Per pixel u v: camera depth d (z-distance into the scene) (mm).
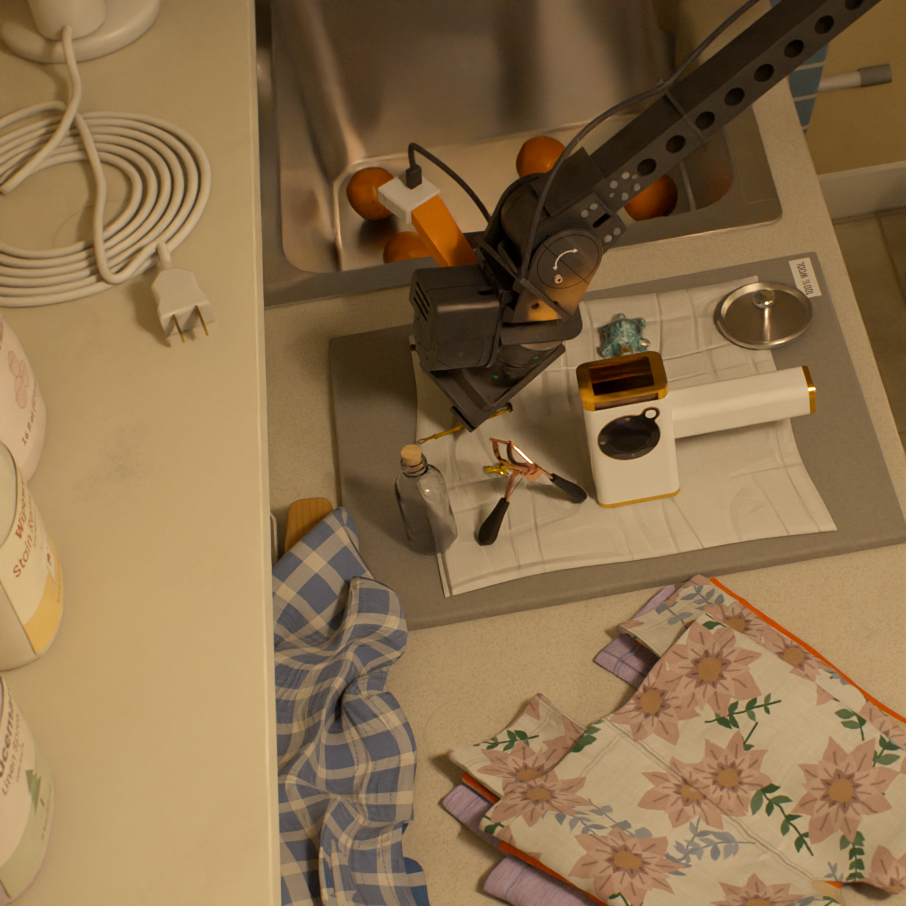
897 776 1445
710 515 1662
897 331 3093
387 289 1910
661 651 1551
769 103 2020
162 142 1246
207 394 1096
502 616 1638
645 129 1559
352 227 2363
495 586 1643
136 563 1023
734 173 1952
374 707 1545
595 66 2383
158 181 1221
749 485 1678
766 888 1414
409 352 1833
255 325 1128
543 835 1441
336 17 2307
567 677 1590
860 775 1456
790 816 1468
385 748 1548
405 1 2302
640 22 2345
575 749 1514
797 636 1589
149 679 973
